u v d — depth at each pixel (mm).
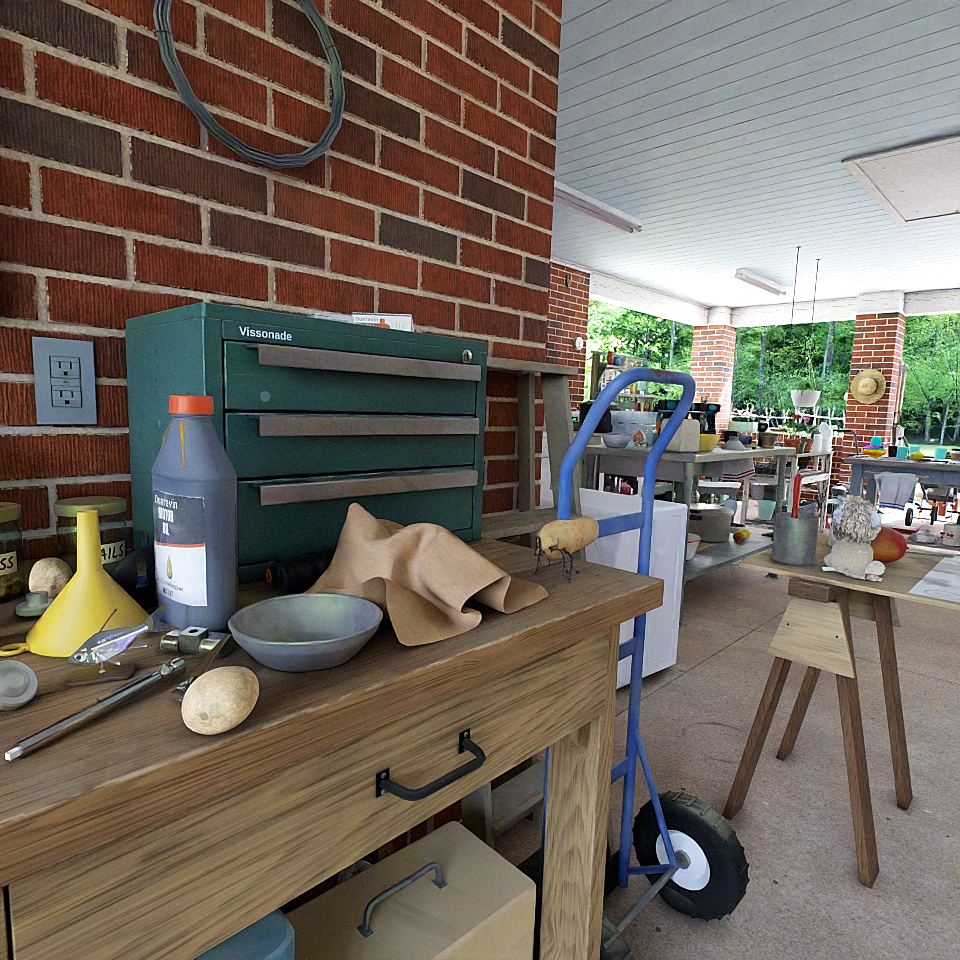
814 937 1322
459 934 842
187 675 502
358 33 1104
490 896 909
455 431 935
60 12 797
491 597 664
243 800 446
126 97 859
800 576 1481
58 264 825
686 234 5019
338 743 476
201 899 431
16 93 777
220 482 573
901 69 2561
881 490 4629
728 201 4211
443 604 667
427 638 584
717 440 3402
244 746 419
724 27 2321
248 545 753
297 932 837
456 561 654
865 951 1291
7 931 366
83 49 819
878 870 1517
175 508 574
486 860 981
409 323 1055
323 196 1089
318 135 1070
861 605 1884
